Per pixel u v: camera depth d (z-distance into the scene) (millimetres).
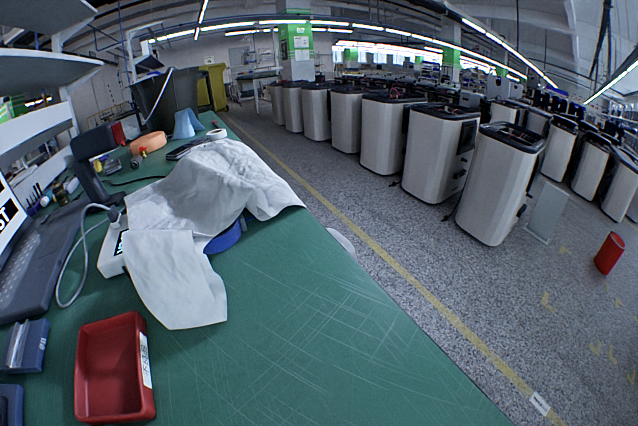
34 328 117
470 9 6127
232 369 143
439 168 1436
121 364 129
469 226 1274
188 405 114
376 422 104
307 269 225
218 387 129
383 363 140
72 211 326
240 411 115
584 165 1338
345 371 139
